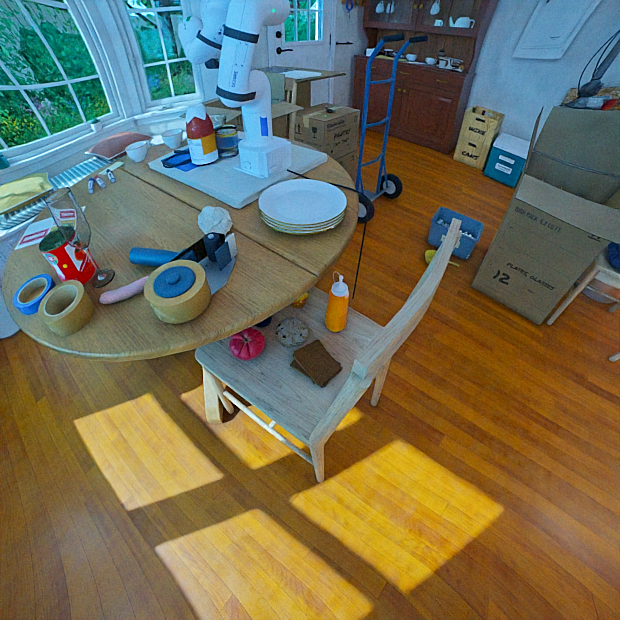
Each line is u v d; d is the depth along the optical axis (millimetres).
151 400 1187
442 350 1337
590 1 1833
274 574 770
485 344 1348
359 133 3222
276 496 950
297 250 644
